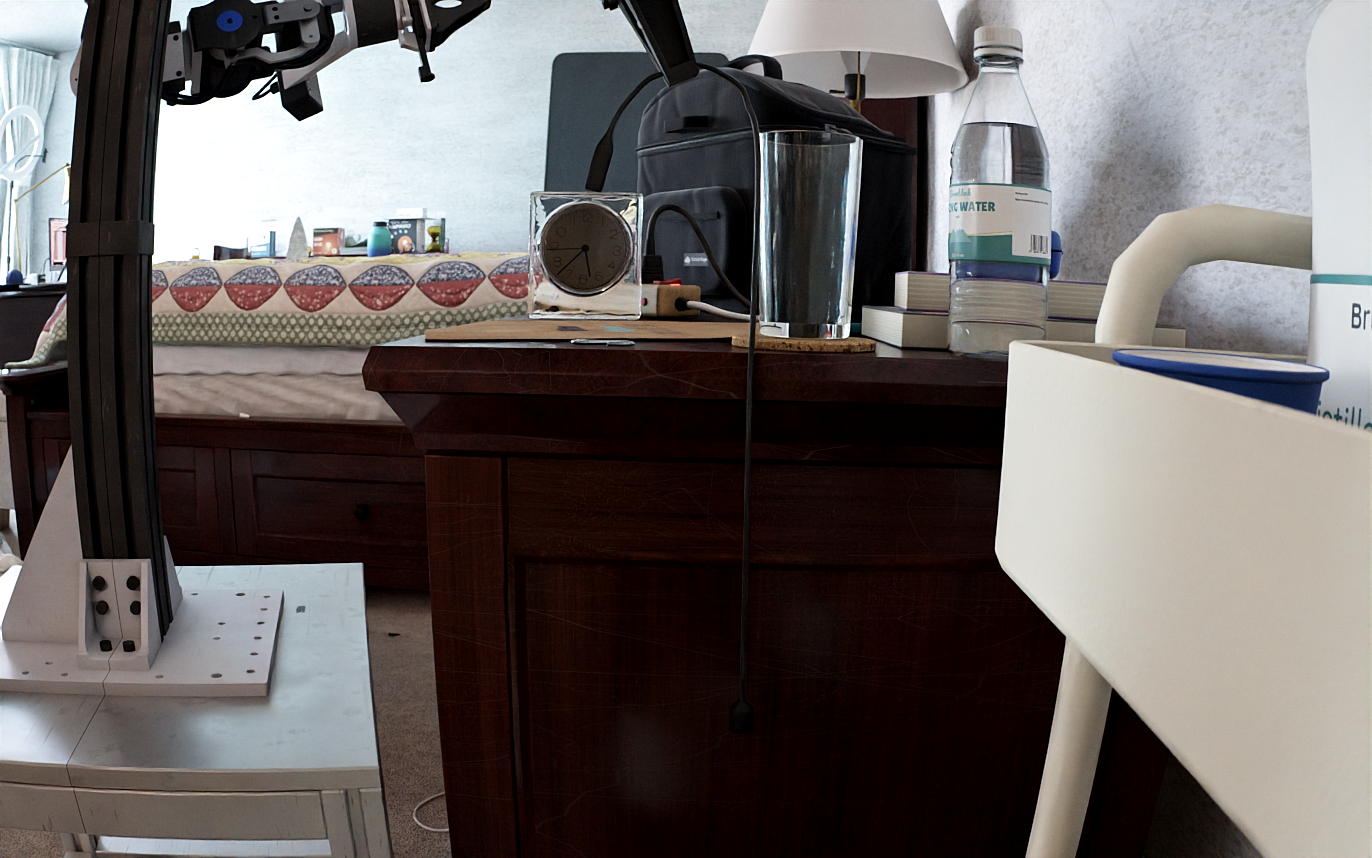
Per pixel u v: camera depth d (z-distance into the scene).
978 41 0.553
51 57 5.246
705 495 0.597
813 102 1.072
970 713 0.620
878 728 0.623
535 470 0.598
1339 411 0.253
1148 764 0.608
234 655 0.662
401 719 1.606
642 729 0.627
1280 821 0.122
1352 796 0.104
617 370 0.553
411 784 1.380
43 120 5.308
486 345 0.571
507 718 0.615
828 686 0.619
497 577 0.602
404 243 5.028
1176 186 0.827
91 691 0.575
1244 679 0.143
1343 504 0.118
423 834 1.239
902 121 1.945
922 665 0.616
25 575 0.619
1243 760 0.138
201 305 2.116
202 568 0.893
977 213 0.549
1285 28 0.594
